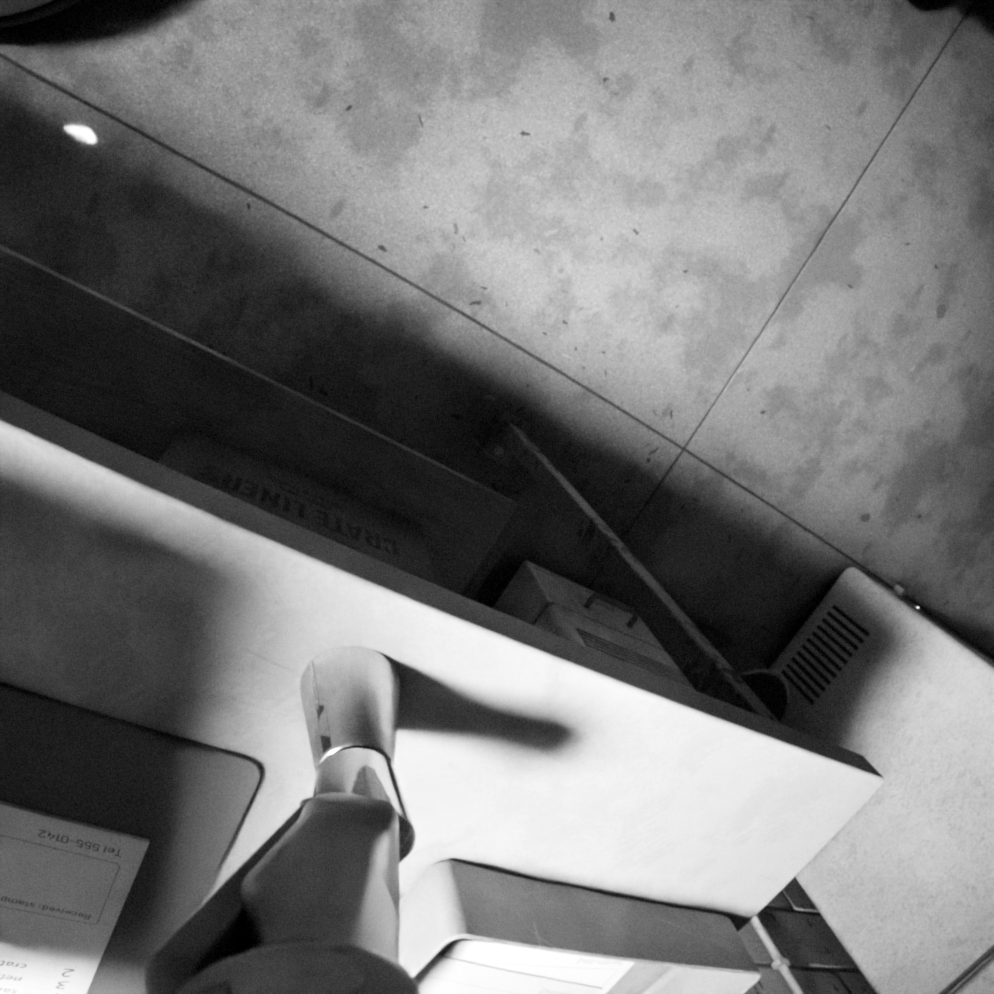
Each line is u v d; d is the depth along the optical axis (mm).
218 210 954
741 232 1156
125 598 243
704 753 353
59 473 218
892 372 1355
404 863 336
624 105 1023
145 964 325
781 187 1137
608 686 316
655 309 1181
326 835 65
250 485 789
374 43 907
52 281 733
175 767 276
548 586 1239
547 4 934
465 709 301
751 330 1240
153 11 821
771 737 366
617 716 325
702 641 578
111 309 764
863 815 1205
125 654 252
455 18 916
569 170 1049
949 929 980
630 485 1316
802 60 1048
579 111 1013
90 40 817
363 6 882
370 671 265
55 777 264
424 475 951
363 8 883
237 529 244
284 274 1016
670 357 1225
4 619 234
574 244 1101
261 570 252
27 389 774
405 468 940
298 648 269
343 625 269
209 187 937
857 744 1287
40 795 266
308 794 302
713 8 984
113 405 810
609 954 336
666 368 1232
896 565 1593
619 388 1227
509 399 1188
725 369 1261
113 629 247
